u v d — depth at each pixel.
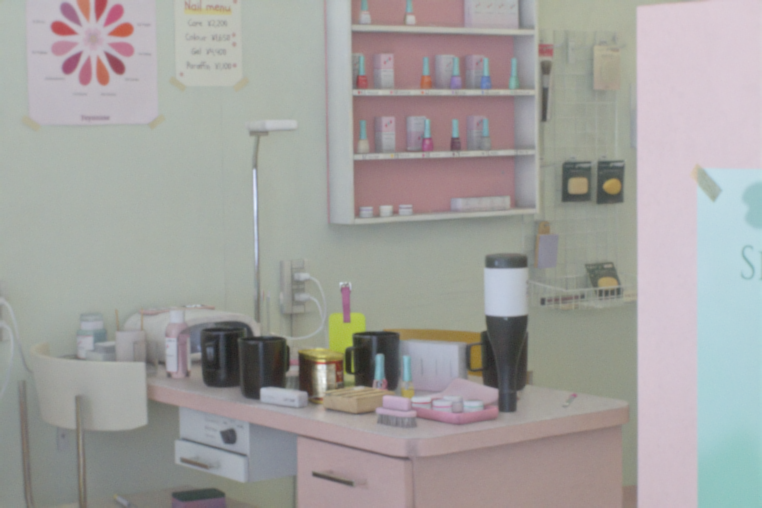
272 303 3.875
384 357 3.028
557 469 2.814
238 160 3.800
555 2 4.354
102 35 3.577
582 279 4.463
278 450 3.010
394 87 4.043
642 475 1.285
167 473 3.731
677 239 1.244
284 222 3.884
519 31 4.168
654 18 1.249
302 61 3.891
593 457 2.863
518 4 4.238
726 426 1.217
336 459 2.760
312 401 2.944
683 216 1.238
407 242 4.103
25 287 3.503
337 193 3.918
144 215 3.663
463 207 4.126
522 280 2.792
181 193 3.716
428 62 4.023
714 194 1.213
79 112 3.554
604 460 2.879
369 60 3.995
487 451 2.718
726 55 1.198
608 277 4.459
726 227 1.206
